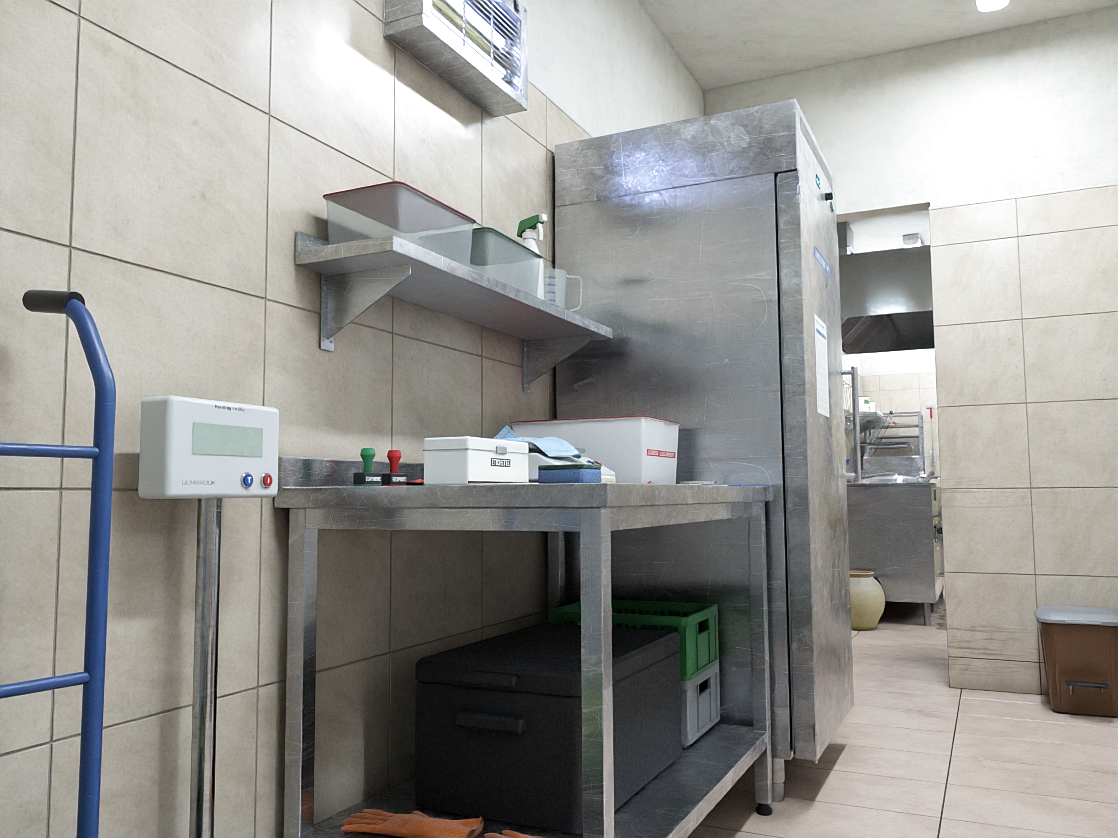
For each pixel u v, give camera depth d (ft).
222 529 5.316
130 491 4.761
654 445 7.765
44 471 4.333
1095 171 12.660
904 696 12.442
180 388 5.084
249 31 5.691
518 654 6.311
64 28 4.530
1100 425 12.389
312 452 6.050
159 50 5.054
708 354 8.672
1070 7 12.732
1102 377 12.420
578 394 9.240
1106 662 11.168
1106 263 12.498
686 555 8.623
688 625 7.495
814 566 8.254
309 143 6.157
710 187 8.785
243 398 5.511
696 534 8.595
